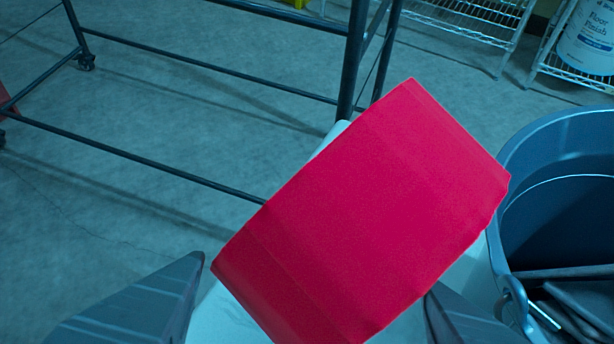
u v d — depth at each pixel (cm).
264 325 15.7
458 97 189.1
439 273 12.9
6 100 162.1
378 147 13.4
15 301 123.5
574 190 43.8
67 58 172.7
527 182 39.4
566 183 42.9
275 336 15.5
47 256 132.6
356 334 13.3
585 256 50.0
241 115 175.8
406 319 49.2
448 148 14.4
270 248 13.7
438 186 13.4
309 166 13.2
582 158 40.6
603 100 192.0
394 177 13.2
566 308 40.3
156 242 137.2
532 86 196.2
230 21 218.7
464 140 15.3
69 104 175.2
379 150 13.4
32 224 139.4
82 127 167.4
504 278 26.4
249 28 215.5
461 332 12.5
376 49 209.1
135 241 137.1
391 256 12.9
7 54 193.4
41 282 127.3
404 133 13.9
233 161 160.0
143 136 165.9
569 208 45.7
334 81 192.3
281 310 14.2
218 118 174.0
